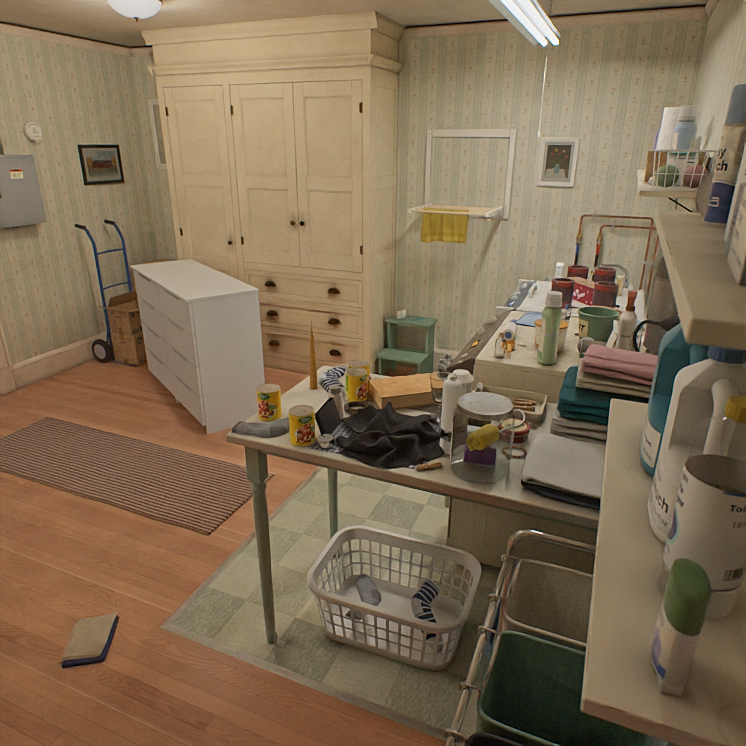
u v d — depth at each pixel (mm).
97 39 4397
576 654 1117
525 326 2540
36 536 2664
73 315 4617
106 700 1882
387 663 2022
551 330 2043
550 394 2087
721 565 606
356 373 1948
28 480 3104
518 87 3713
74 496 2966
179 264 4200
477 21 3672
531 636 1149
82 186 4515
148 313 4078
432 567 2245
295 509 2871
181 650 2069
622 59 3443
